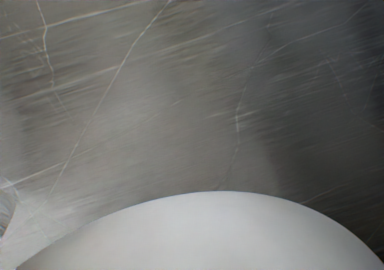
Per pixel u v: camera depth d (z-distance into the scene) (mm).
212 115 86
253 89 86
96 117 83
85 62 82
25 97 82
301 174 89
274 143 88
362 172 91
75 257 62
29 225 85
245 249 59
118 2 81
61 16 80
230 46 84
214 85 85
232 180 88
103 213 86
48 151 83
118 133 84
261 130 87
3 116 82
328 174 90
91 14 81
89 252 62
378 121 89
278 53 85
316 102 87
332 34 86
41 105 82
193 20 83
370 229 93
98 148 84
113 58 82
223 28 84
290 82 86
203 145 86
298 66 86
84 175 85
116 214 68
